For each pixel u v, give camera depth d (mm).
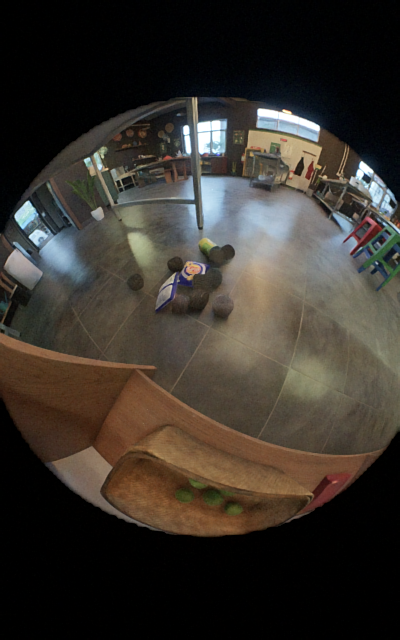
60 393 84
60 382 85
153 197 1447
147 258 627
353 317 436
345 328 413
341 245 795
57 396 79
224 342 415
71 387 102
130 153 2095
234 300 486
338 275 572
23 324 470
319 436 234
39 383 55
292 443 244
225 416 311
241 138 1673
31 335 422
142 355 399
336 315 445
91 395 143
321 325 427
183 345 414
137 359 392
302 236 762
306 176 1939
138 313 472
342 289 519
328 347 383
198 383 359
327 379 329
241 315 457
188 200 574
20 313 543
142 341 421
